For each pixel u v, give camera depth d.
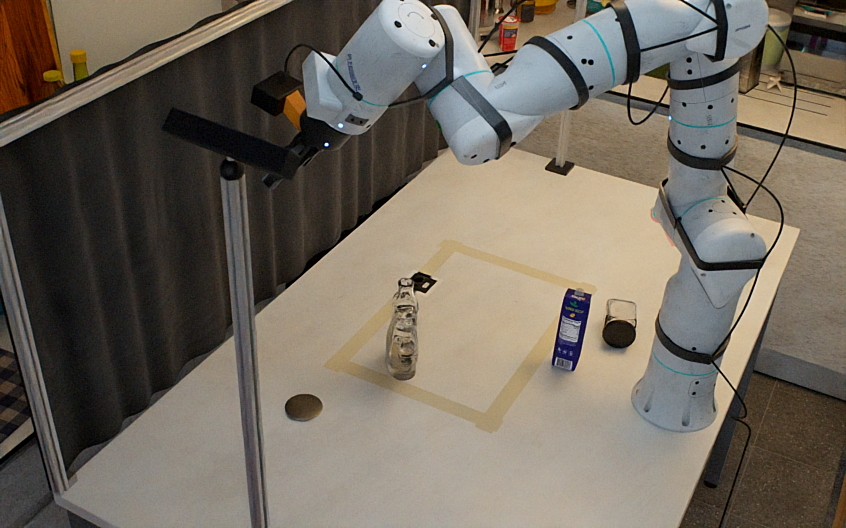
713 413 1.780
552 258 2.203
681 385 1.719
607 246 2.254
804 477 2.865
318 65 1.329
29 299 1.427
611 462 1.688
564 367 1.883
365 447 1.695
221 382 1.817
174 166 1.635
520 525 1.565
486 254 2.205
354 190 2.228
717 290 1.584
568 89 1.310
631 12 1.319
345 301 2.040
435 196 2.408
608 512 1.594
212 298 1.838
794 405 3.127
